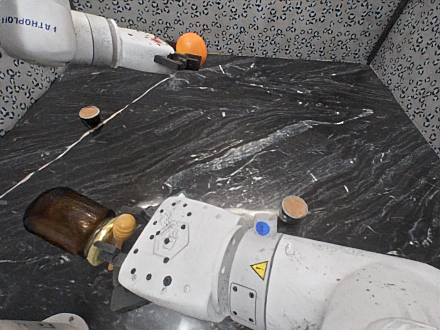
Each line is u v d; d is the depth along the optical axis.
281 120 0.806
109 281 0.462
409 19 0.878
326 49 1.069
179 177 0.632
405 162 0.702
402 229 0.560
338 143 0.744
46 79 0.865
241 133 0.755
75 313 0.426
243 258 0.160
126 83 0.913
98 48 0.334
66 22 0.249
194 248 0.190
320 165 0.681
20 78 0.753
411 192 0.632
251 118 0.806
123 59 0.359
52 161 0.650
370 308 0.094
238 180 0.634
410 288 0.108
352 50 1.065
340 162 0.691
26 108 0.782
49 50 0.237
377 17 0.953
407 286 0.110
